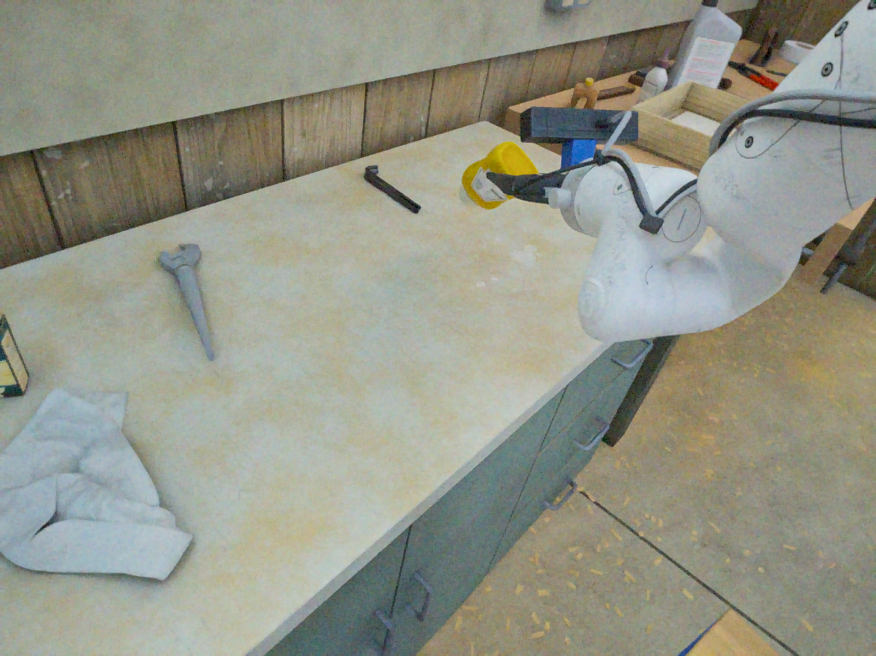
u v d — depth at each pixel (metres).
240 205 0.960
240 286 0.803
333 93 1.064
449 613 1.210
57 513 0.503
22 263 0.774
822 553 1.609
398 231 0.969
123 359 0.673
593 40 1.661
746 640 0.507
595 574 1.466
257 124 0.978
